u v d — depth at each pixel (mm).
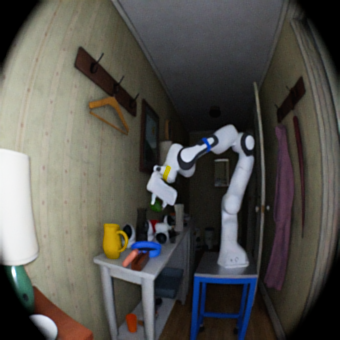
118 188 1084
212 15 1055
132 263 692
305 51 658
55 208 572
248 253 1101
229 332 1076
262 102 1879
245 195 3342
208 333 1118
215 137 935
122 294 1020
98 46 817
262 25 1016
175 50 1509
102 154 921
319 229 638
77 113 710
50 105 541
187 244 1676
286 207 1058
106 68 920
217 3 933
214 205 3760
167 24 1188
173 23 1177
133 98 1298
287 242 1042
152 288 695
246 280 788
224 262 956
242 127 3455
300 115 911
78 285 636
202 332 1143
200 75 1903
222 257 982
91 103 763
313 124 737
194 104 2670
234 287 1852
